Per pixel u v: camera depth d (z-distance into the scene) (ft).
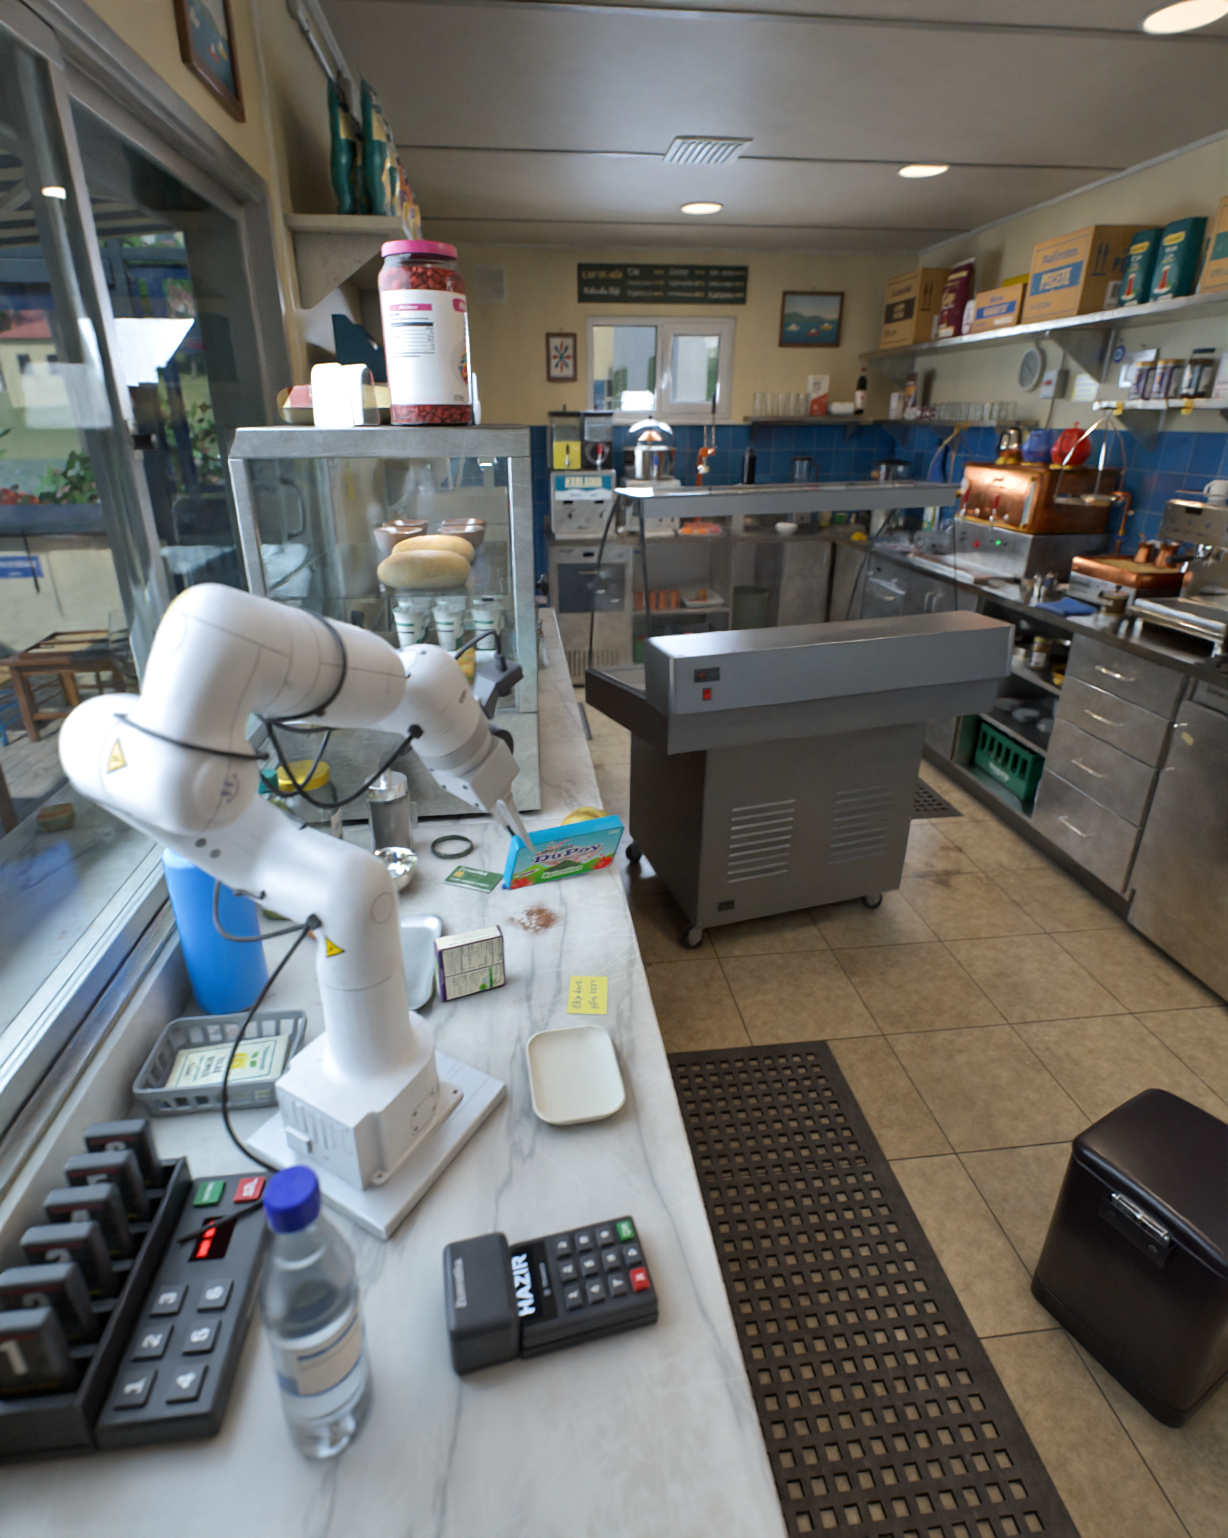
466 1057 2.950
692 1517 1.717
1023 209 13.023
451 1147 2.525
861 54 7.405
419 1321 2.090
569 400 16.683
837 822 8.450
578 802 4.891
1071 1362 4.888
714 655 6.873
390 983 2.378
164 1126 2.666
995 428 13.124
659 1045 3.004
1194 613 8.470
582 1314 2.013
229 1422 1.881
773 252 16.030
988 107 8.691
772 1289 5.267
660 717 7.208
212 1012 3.121
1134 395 10.262
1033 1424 4.589
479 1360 1.953
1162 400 9.479
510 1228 2.329
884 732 8.210
